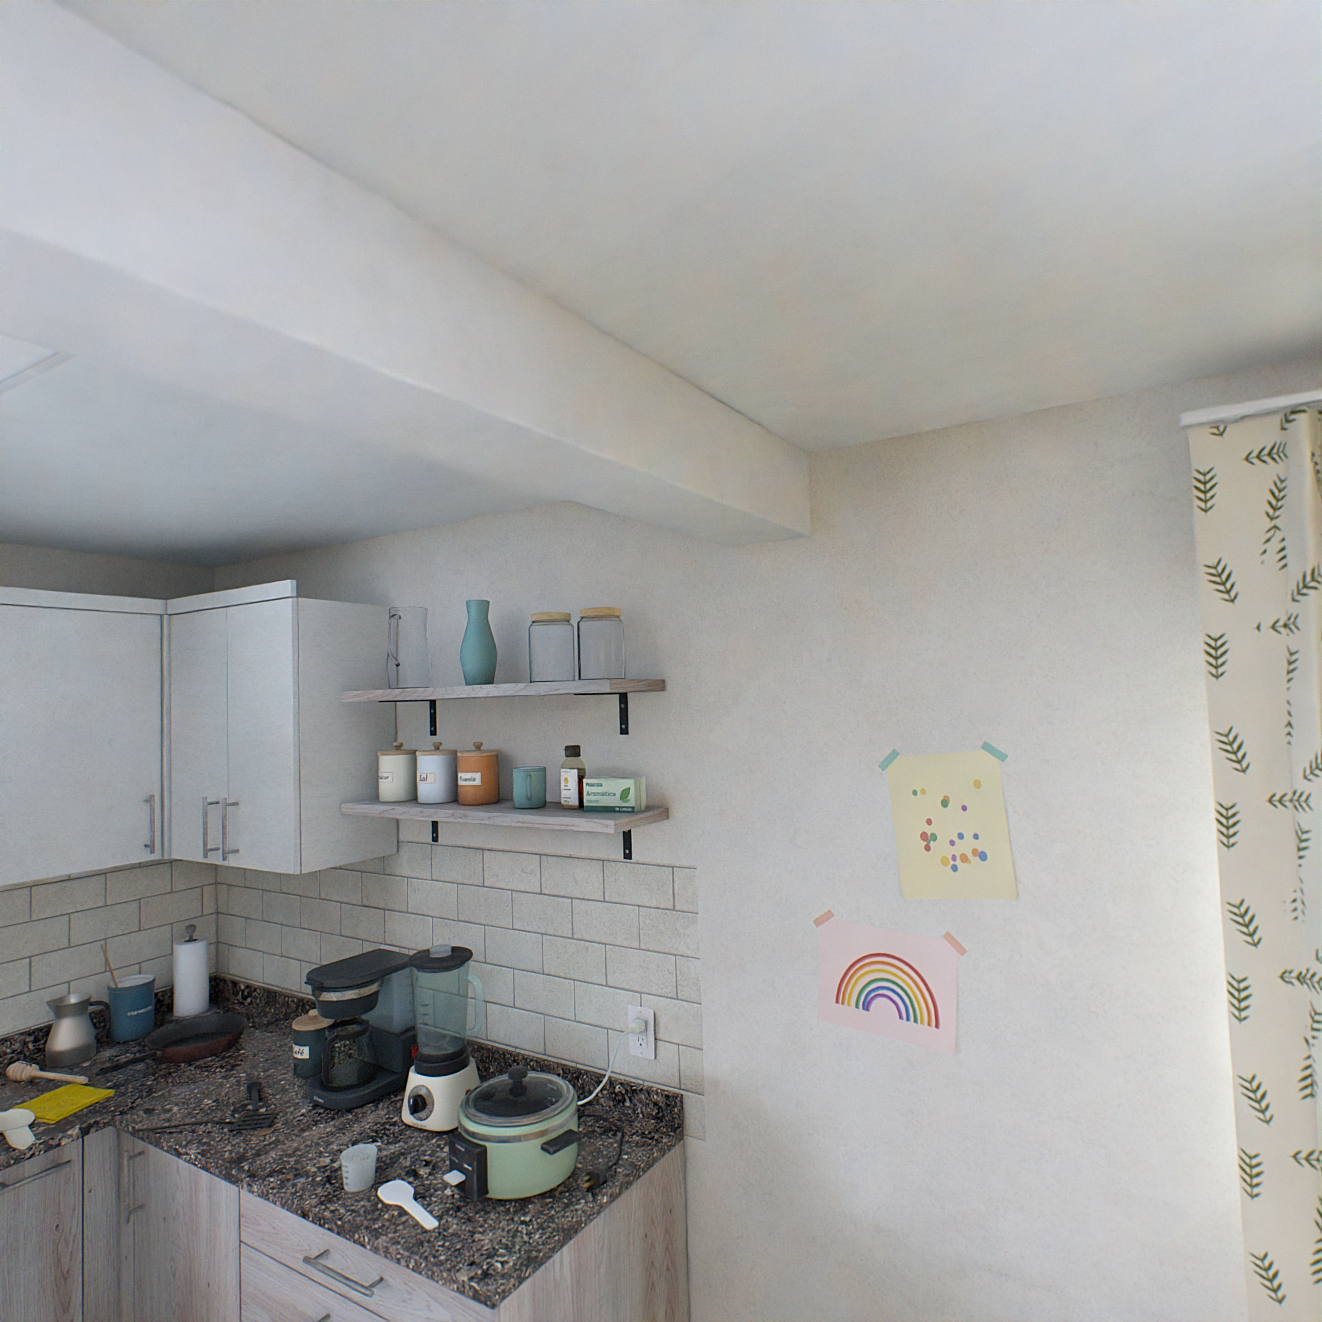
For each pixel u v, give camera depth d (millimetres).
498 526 2272
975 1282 1586
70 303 684
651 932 1985
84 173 616
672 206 882
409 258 877
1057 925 1525
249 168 728
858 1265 1705
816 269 1022
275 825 2207
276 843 2203
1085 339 1253
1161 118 769
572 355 1108
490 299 979
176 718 2472
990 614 1598
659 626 1992
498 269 994
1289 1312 1229
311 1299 1696
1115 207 909
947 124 768
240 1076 2244
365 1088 2062
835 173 835
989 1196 1576
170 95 672
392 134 758
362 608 2378
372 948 2503
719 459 1449
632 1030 1942
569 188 846
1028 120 766
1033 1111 1540
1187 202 904
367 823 2356
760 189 857
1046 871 1537
